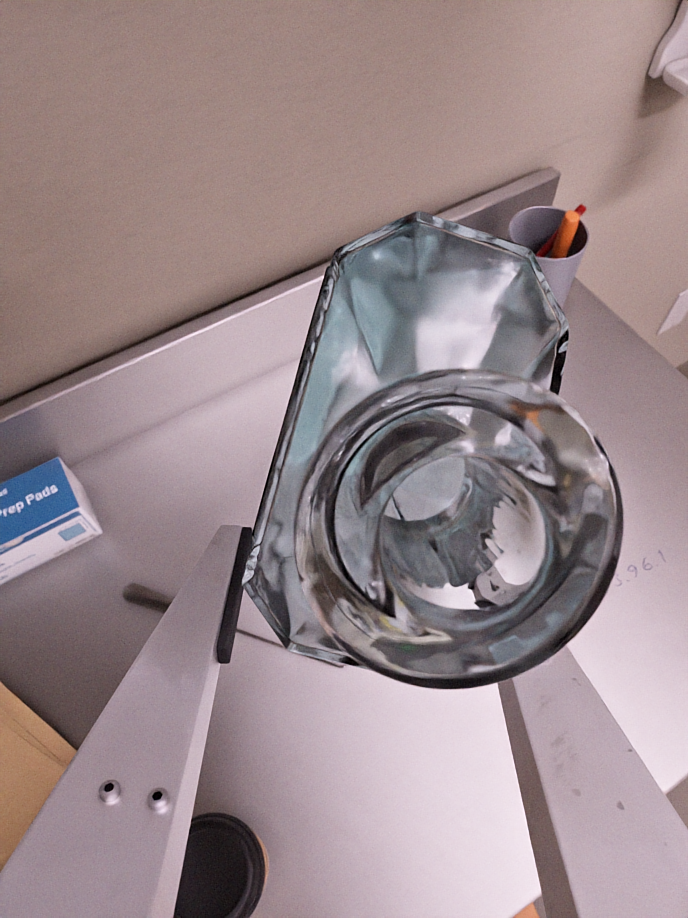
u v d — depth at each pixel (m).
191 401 0.651
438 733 0.500
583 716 0.094
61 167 0.436
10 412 0.540
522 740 0.093
